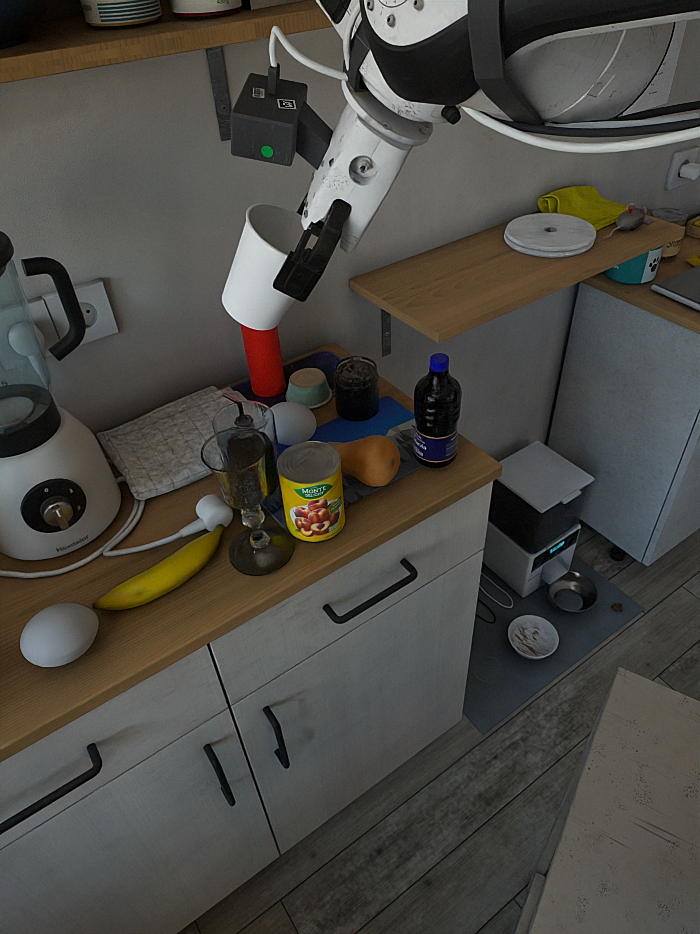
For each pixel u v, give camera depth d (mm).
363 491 881
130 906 982
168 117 835
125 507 885
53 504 750
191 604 759
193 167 887
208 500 832
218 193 926
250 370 1031
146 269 924
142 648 718
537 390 1692
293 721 968
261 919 1255
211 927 1250
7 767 669
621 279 1452
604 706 757
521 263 1154
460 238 1245
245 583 778
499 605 1763
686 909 599
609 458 1675
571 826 656
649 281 1453
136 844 896
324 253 492
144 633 732
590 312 1533
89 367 953
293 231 612
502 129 364
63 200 816
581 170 1340
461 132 1114
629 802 670
